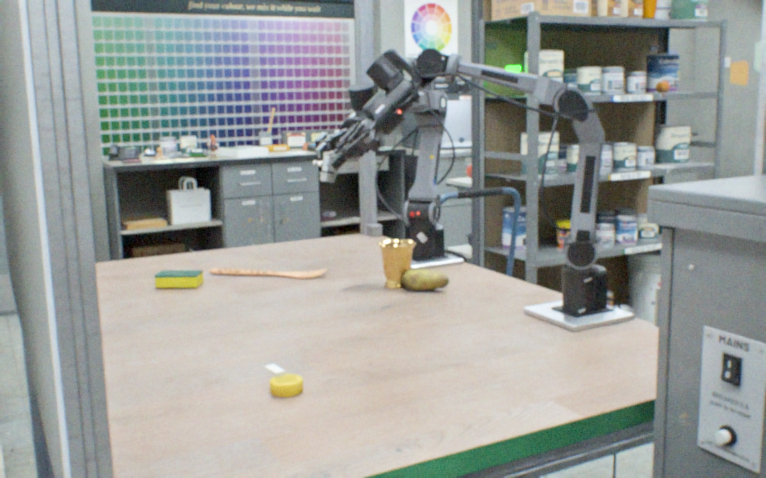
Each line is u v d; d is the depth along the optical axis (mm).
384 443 1002
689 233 927
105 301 1736
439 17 5914
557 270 4068
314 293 1771
